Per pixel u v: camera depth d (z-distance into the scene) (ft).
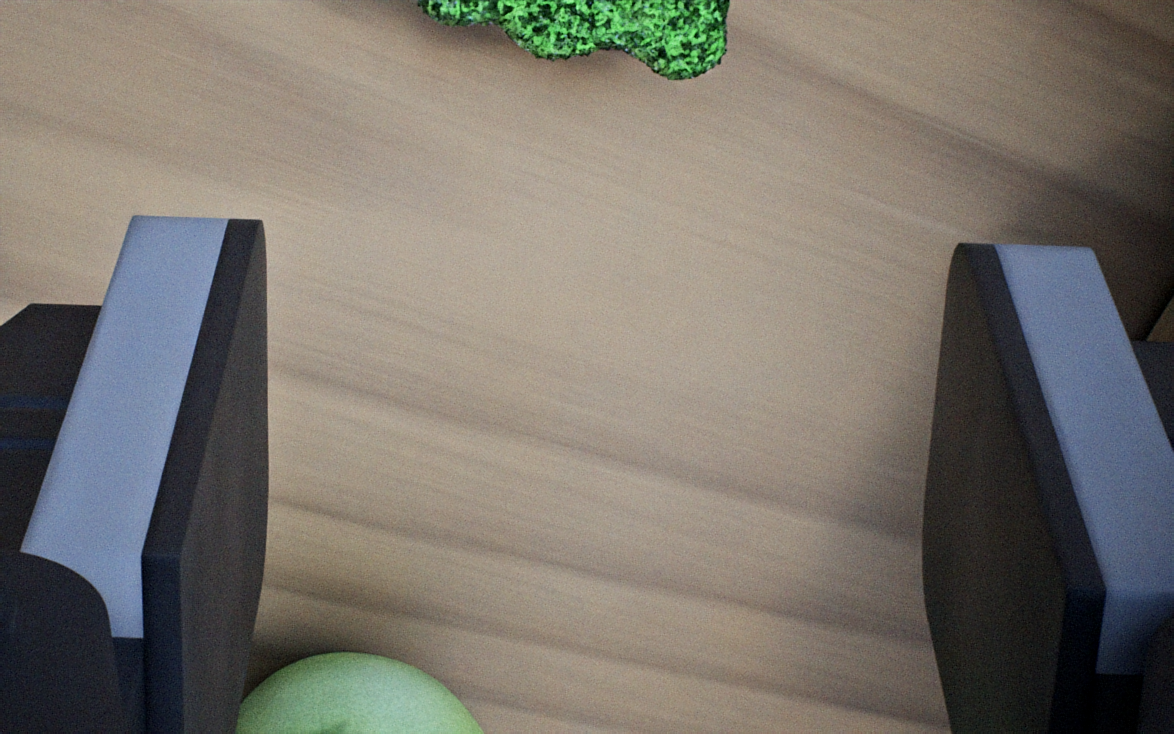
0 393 0.453
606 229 0.813
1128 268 0.874
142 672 0.390
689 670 0.914
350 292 0.801
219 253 0.471
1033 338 0.449
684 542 0.885
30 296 0.773
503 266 0.810
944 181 0.837
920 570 0.919
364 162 0.779
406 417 0.829
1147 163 0.854
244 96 0.758
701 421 0.861
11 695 0.348
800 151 0.817
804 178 0.823
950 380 0.490
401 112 0.774
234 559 0.461
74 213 0.763
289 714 0.804
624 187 0.807
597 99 0.789
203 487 0.411
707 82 0.796
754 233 0.828
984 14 0.809
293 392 0.814
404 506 0.847
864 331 0.859
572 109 0.788
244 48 0.750
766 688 0.928
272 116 0.763
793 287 0.843
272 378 0.809
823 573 0.908
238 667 0.474
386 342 0.813
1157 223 0.868
